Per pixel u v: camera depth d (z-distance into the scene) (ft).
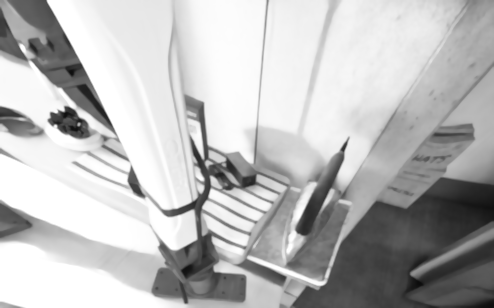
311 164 1.884
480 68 1.259
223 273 1.338
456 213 6.314
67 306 1.160
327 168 1.169
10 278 1.212
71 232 1.408
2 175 1.566
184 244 0.846
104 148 1.629
